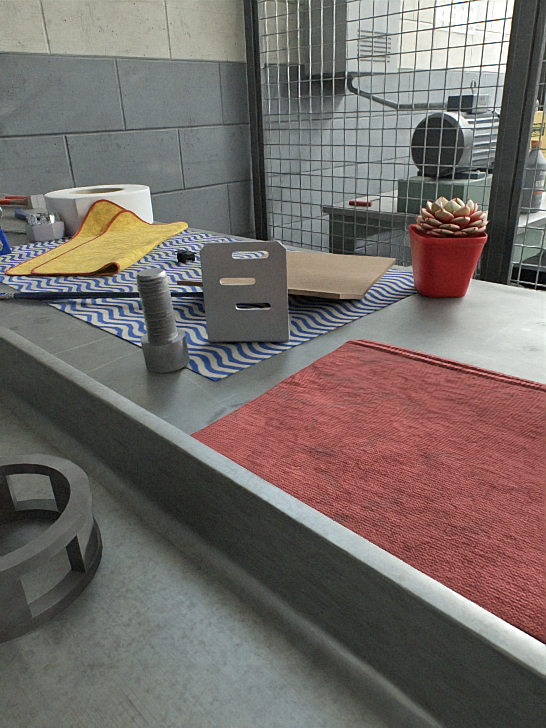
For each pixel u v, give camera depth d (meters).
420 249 0.468
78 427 0.272
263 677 0.162
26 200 1.058
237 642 0.173
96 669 0.166
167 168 1.877
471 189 1.866
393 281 0.535
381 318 0.445
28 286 0.564
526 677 0.125
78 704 0.156
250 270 0.379
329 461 0.258
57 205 0.789
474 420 0.283
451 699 0.141
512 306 0.460
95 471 0.257
